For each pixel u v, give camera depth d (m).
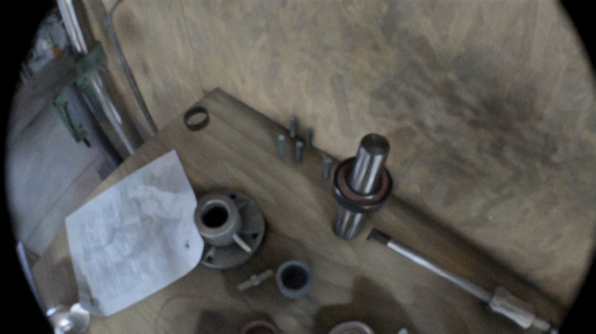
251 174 0.428
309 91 0.382
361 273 0.341
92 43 0.528
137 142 0.875
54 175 1.412
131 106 1.554
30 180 1.364
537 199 0.228
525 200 0.243
